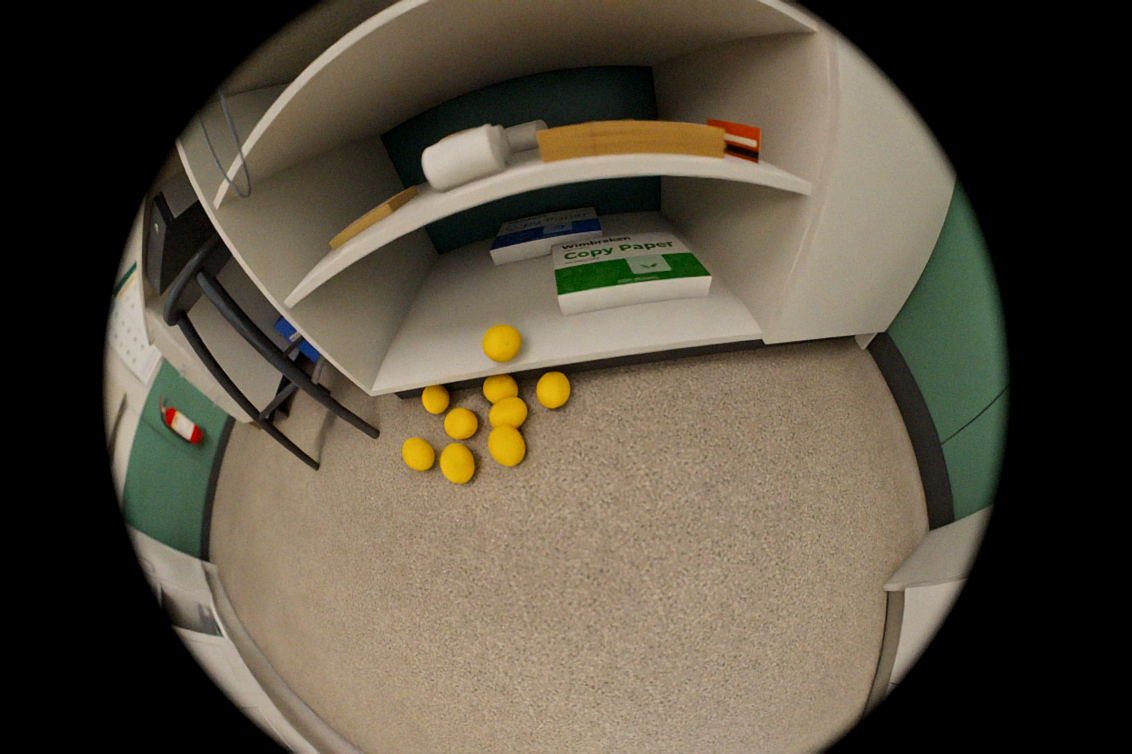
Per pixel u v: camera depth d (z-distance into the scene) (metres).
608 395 0.501
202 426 0.625
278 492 0.522
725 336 0.382
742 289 0.405
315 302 0.333
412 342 0.541
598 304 0.455
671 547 0.327
